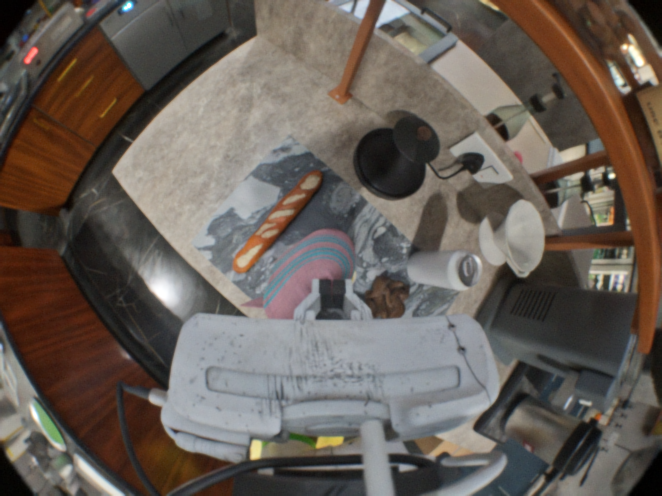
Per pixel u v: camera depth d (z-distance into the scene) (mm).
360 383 119
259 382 117
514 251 384
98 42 491
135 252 1208
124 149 1196
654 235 63
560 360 282
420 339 138
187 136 446
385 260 503
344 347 135
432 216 525
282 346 134
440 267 379
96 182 1151
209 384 112
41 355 445
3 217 809
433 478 63
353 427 102
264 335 139
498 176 387
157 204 433
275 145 476
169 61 1078
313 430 105
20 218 920
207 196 452
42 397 304
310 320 151
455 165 472
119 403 92
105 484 304
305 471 72
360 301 174
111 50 618
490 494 821
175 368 114
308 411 95
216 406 100
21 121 304
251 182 466
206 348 128
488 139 348
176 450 772
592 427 222
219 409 99
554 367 321
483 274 545
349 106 504
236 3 1332
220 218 454
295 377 121
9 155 323
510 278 518
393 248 507
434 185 529
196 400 101
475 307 539
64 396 439
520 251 377
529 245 368
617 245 209
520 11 56
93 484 263
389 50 328
